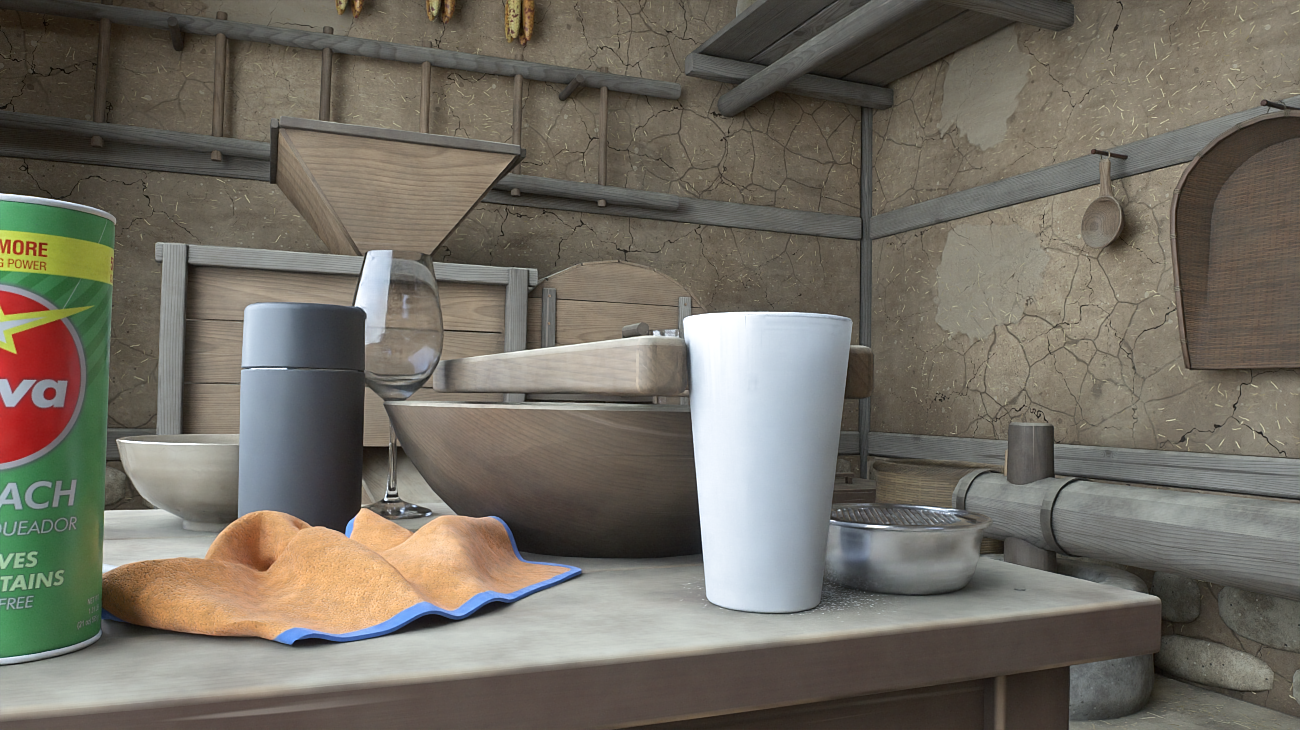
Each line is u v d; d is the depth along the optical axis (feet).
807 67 9.394
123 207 8.545
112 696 1.000
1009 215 9.572
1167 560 6.041
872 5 8.231
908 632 1.408
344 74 9.368
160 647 1.198
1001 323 9.634
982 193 9.881
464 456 1.850
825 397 1.468
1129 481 8.253
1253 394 7.100
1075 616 1.547
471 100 9.882
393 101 9.556
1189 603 7.449
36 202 1.126
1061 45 8.979
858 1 8.990
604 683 1.212
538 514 1.869
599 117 10.140
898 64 10.649
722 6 11.128
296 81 9.182
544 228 10.169
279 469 1.881
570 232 10.287
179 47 8.677
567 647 1.248
